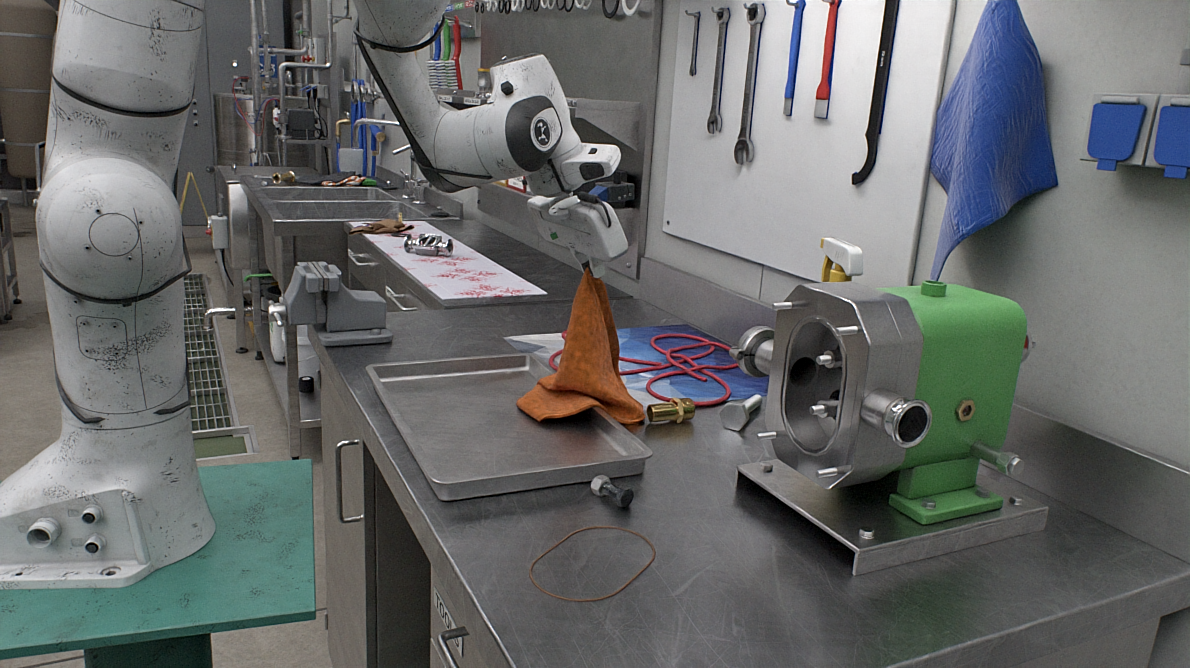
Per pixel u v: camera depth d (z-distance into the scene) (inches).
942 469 38.75
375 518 56.42
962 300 38.12
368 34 37.52
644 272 79.87
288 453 127.68
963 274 48.61
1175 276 38.31
